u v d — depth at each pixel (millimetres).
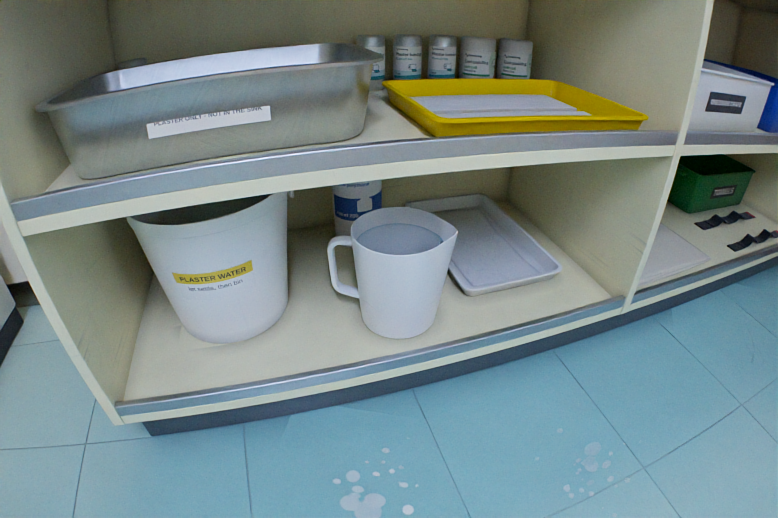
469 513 526
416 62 756
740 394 669
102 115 375
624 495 530
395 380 695
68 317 422
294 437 627
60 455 531
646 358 771
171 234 498
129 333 614
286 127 465
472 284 794
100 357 489
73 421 592
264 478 560
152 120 402
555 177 892
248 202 745
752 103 690
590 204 796
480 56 780
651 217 648
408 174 459
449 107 624
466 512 529
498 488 558
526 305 750
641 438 615
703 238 976
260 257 593
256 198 737
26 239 350
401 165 451
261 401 572
